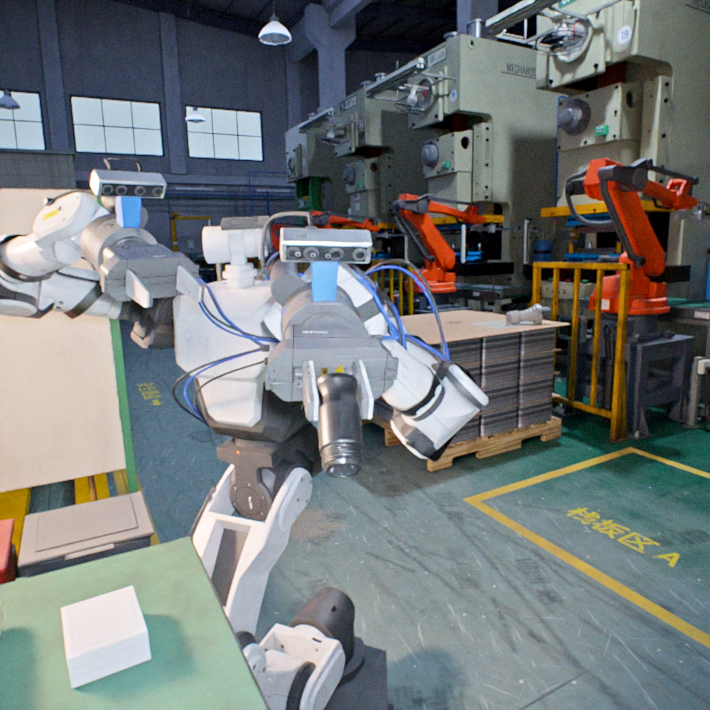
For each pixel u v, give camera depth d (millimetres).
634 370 3550
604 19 4672
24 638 619
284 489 1060
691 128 5062
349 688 1373
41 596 697
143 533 1506
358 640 1517
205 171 18997
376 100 8676
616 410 3455
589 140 5174
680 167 5067
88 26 16615
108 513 1612
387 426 3529
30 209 1623
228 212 19605
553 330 3439
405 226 5482
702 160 5220
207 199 19179
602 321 3761
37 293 949
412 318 3960
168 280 715
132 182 694
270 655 1246
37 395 1709
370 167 9344
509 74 6904
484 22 6862
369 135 8713
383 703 1323
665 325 5328
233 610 956
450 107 6769
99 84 17014
